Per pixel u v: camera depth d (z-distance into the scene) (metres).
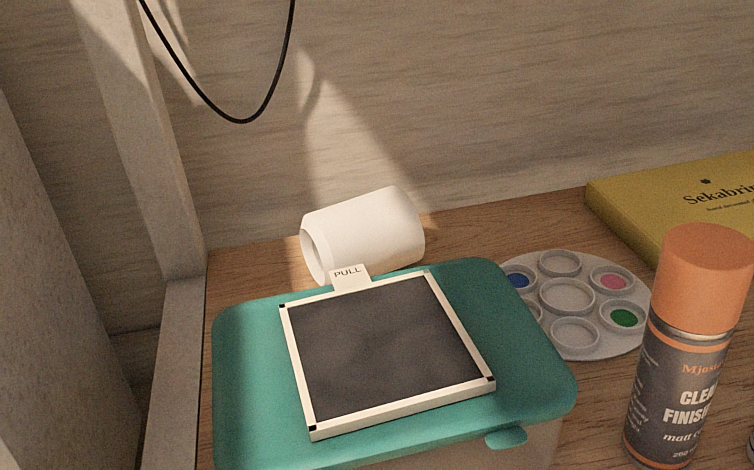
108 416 0.732
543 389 0.429
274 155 0.789
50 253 0.647
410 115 0.792
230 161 0.782
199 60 0.709
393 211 0.654
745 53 0.831
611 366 0.561
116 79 0.596
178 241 0.702
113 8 0.562
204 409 0.561
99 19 0.565
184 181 0.697
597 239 0.721
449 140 0.822
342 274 0.544
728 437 0.490
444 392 0.420
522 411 0.413
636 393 0.450
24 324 0.562
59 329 0.636
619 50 0.796
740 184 0.731
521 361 0.452
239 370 0.469
